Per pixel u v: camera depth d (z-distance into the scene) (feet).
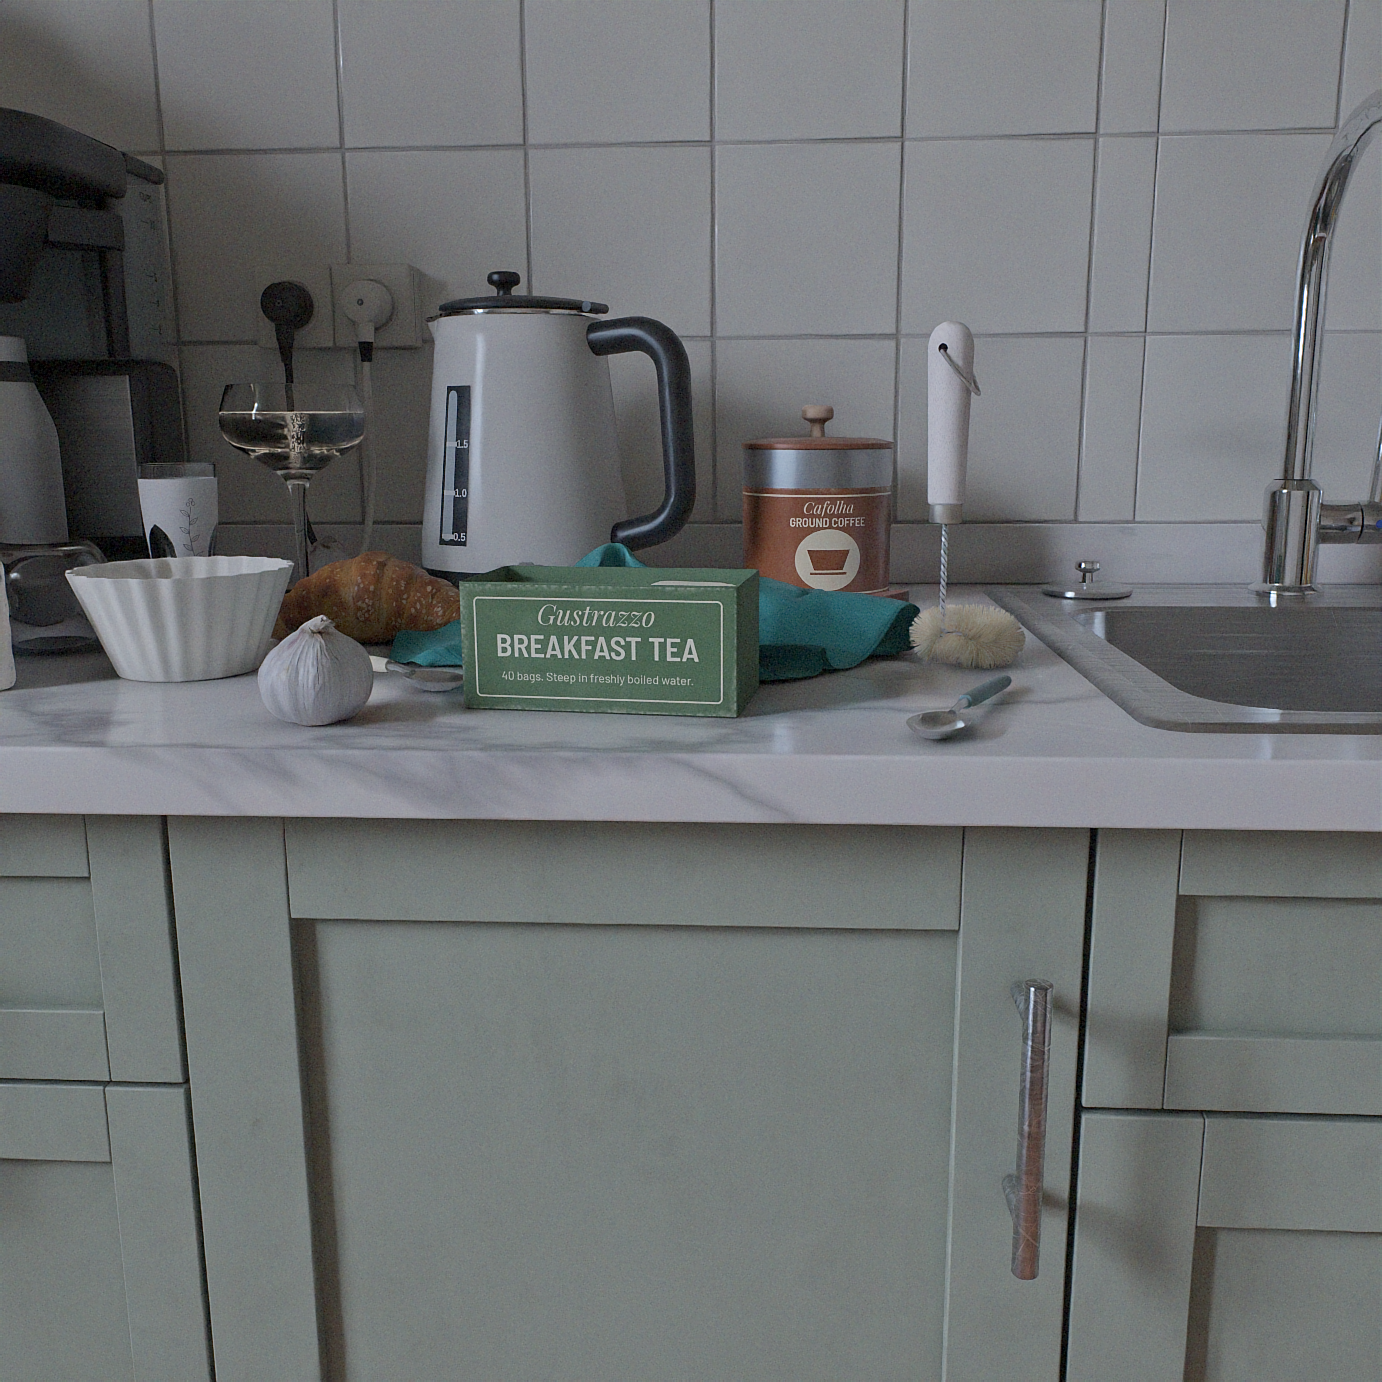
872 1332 2.124
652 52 3.495
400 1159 2.118
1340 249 3.481
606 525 3.120
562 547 3.043
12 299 3.054
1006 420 3.624
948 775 1.799
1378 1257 2.041
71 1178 2.164
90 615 2.350
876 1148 2.059
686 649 2.023
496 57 3.523
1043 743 1.865
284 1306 2.156
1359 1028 1.969
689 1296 2.133
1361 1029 1.969
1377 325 3.513
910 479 3.672
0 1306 2.222
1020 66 3.443
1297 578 3.272
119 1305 2.206
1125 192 3.487
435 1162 2.115
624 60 3.503
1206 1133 1.991
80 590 2.298
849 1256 2.100
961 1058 1.992
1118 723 1.984
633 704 2.056
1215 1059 1.967
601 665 2.053
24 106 3.627
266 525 3.766
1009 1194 1.980
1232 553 3.603
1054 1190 2.025
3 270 2.949
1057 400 3.605
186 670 2.336
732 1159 2.079
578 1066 2.065
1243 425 3.586
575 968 2.032
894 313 3.587
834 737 1.908
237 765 1.863
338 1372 2.205
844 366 3.623
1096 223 3.508
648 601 2.019
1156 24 3.402
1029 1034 1.829
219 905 2.021
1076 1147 2.037
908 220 3.537
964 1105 2.007
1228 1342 2.086
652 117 3.527
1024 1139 1.861
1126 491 3.640
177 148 3.623
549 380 3.003
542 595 2.049
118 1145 2.116
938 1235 2.082
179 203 3.653
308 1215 2.119
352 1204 2.140
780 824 1.938
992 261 3.544
